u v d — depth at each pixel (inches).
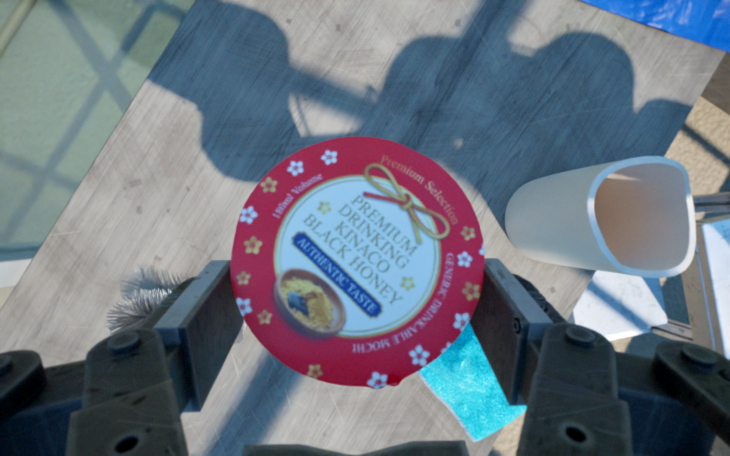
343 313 4.05
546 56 18.58
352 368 3.90
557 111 18.62
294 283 4.14
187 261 17.80
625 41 18.77
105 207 17.62
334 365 3.90
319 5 18.05
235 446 17.95
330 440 18.16
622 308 41.13
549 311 3.68
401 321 4.03
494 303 3.87
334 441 18.17
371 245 4.27
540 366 2.65
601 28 18.71
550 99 18.60
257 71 17.92
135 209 17.68
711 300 20.95
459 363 15.95
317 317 4.04
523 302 3.53
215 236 17.86
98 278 17.62
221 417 17.91
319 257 4.22
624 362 2.99
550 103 18.60
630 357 3.05
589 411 2.02
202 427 17.87
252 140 17.92
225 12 17.84
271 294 4.10
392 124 18.24
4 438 2.50
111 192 17.63
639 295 41.22
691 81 18.94
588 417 1.99
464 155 18.41
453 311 4.07
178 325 3.15
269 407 18.01
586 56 18.68
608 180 15.40
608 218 16.72
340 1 18.09
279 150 17.99
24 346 17.47
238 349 17.93
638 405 2.72
